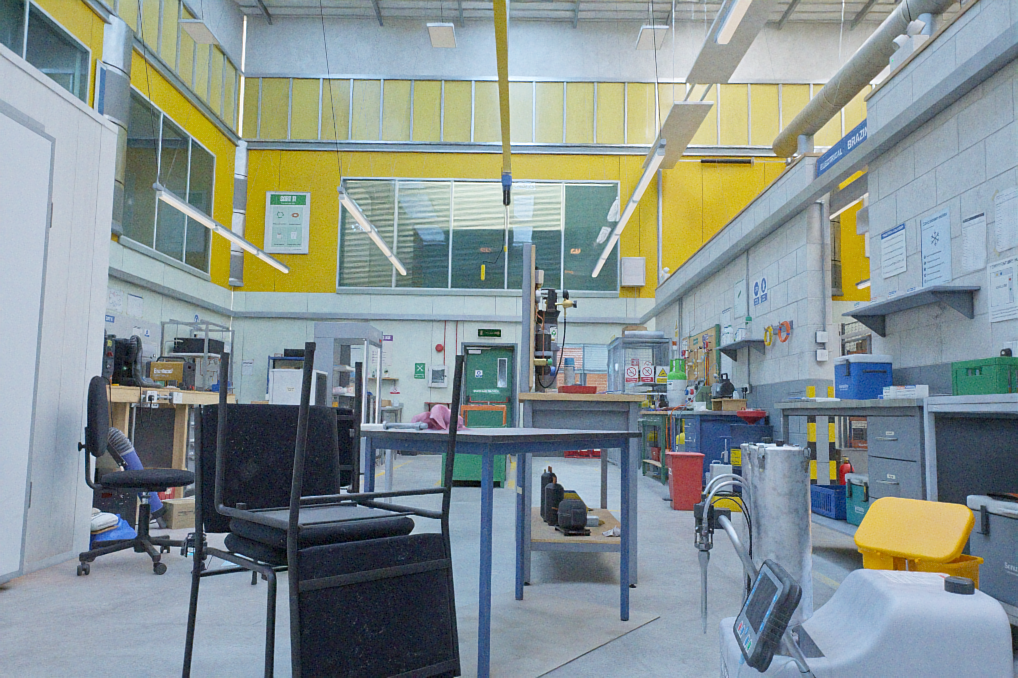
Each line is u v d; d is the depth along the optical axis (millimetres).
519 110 14659
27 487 3366
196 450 2082
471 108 14674
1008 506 2689
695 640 2699
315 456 2304
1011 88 3669
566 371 4429
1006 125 3703
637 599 3281
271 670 1713
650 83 14678
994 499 2788
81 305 3993
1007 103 3696
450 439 1941
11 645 2529
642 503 6871
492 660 2420
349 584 1707
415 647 1788
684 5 14204
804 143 12550
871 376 4553
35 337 3403
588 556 4252
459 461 8045
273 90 14751
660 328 12620
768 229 6968
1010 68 3680
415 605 1814
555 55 14757
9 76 3420
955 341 4088
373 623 1726
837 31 14735
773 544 1977
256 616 2912
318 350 9498
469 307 14291
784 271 6735
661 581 3646
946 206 4199
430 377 14067
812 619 2236
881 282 4929
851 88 10782
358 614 1705
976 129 3940
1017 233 3596
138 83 10785
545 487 3969
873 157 5019
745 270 7902
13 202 3245
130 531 4476
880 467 3568
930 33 8754
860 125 5481
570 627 2809
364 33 14842
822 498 4584
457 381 1942
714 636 2753
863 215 5803
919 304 4404
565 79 14648
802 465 1991
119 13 10313
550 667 2364
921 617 1862
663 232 14381
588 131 14605
